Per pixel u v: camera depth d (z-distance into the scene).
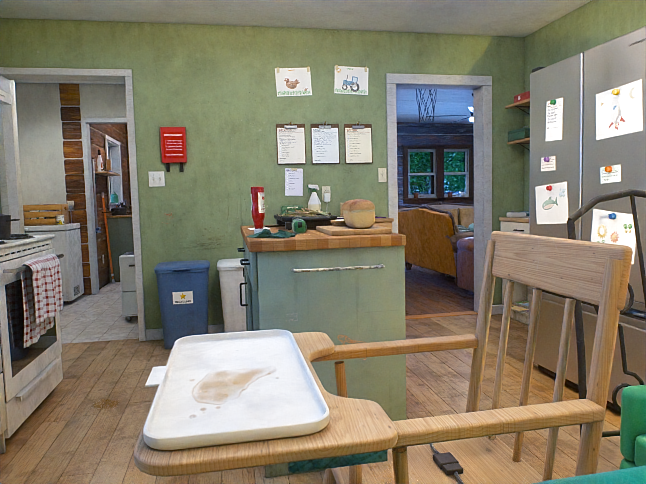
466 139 9.586
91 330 4.272
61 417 2.533
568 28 3.785
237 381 0.750
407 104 7.544
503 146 4.382
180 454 0.543
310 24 3.906
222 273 3.677
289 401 0.671
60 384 3.002
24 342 2.335
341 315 1.949
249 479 1.933
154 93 3.806
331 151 4.085
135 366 3.305
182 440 0.550
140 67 3.774
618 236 2.301
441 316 4.454
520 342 3.622
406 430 0.627
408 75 4.153
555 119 2.707
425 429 0.629
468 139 9.593
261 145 3.987
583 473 0.702
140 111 3.797
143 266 3.884
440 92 6.703
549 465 0.786
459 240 5.548
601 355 0.692
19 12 3.481
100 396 2.802
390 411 2.018
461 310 4.674
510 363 3.180
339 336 1.954
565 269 0.793
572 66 2.557
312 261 1.912
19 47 3.607
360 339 1.971
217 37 3.863
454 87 4.345
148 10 3.525
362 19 3.824
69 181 5.831
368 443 0.565
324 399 0.684
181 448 0.551
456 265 5.626
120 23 3.724
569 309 0.772
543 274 0.846
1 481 1.949
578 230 2.566
